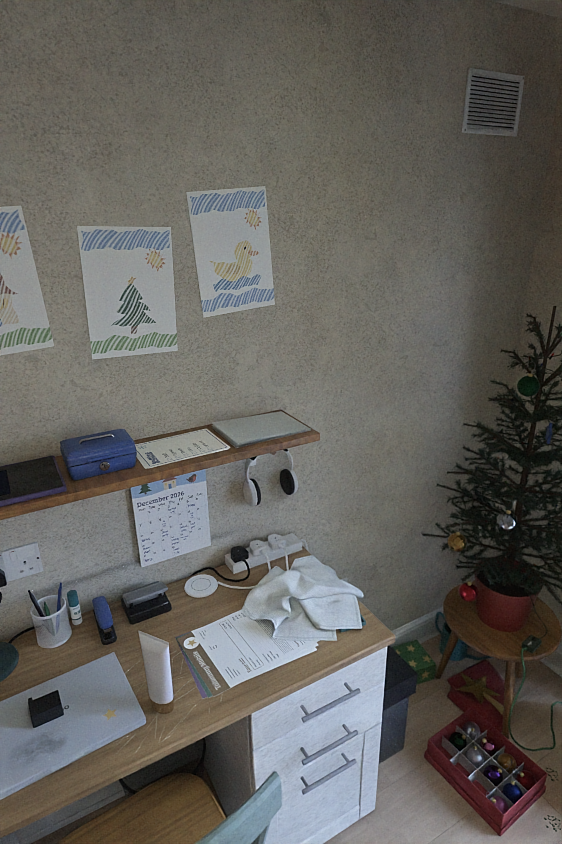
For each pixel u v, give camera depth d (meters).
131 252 1.232
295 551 1.691
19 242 1.115
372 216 1.531
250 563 1.613
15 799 0.990
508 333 1.995
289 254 1.438
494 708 1.982
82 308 1.220
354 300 1.594
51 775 1.032
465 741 1.836
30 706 1.111
